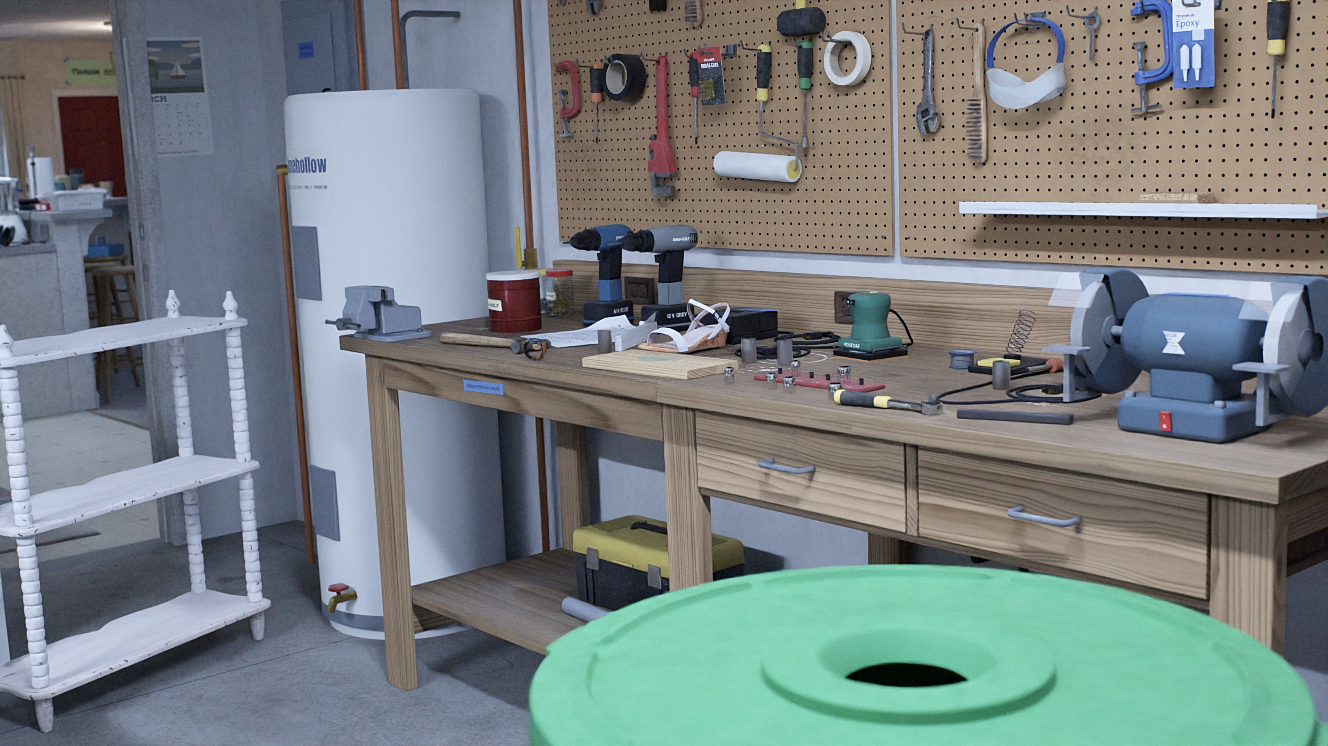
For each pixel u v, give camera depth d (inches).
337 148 155.66
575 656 57.21
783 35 129.60
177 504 207.18
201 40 203.59
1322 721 103.13
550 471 169.32
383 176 155.74
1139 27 105.65
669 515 113.39
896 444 95.12
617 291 143.46
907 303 124.08
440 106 157.48
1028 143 113.95
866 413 94.58
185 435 166.15
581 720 50.73
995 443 86.72
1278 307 78.85
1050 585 62.94
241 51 207.45
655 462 154.79
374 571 162.60
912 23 120.83
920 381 105.63
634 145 149.18
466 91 161.48
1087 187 110.55
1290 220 99.19
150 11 198.75
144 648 151.17
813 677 52.47
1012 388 100.13
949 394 100.07
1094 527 84.66
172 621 159.58
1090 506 84.68
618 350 126.83
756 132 135.94
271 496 216.75
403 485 146.06
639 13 145.98
